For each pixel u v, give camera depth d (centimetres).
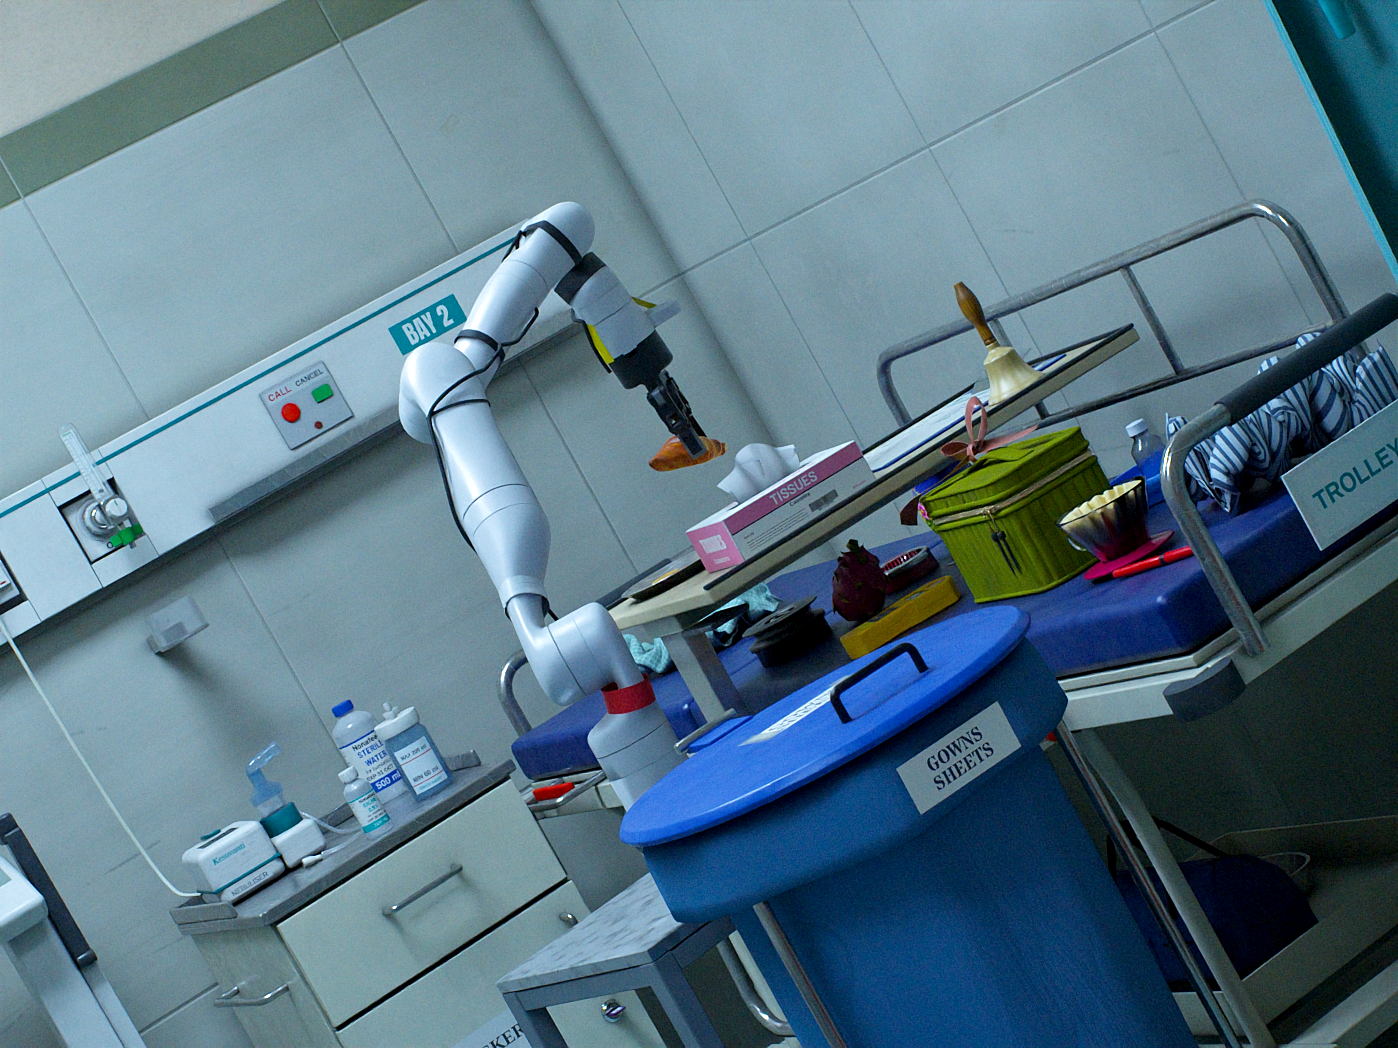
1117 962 317.6
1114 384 459.0
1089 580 366.1
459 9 535.1
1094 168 438.0
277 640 505.9
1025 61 438.7
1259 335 426.9
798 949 316.2
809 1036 322.5
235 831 471.0
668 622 401.1
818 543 408.8
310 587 509.4
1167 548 359.4
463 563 520.8
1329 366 360.7
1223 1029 330.8
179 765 496.4
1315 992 454.4
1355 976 415.4
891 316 497.9
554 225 404.1
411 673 514.3
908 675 316.2
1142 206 433.6
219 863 468.7
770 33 486.3
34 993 466.8
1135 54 419.0
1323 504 341.2
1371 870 413.4
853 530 540.4
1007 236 462.4
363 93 525.7
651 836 314.8
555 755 487.2
